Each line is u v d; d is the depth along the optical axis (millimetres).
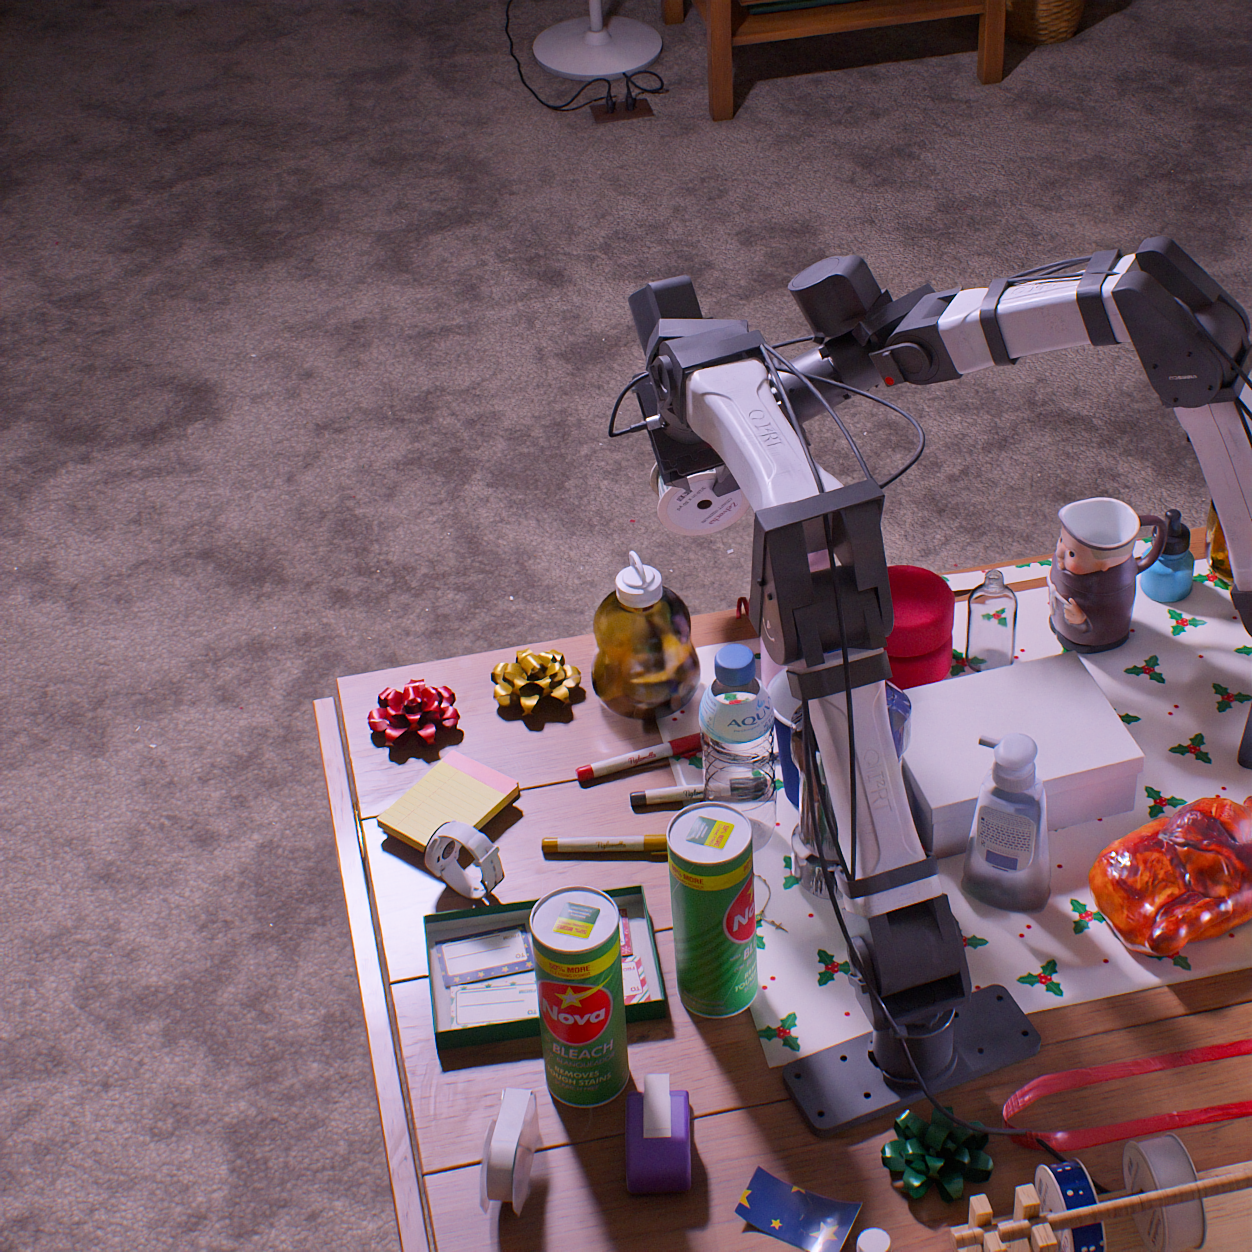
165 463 3872
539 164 4594
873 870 1853
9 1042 2945
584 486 3798
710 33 4601
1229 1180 1600
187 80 4897
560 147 4644
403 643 3511
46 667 3488
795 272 4272
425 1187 1856
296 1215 2738
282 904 3113
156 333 4169
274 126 4735
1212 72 4818
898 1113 1900
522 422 3937
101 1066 2912
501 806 2159
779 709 2154
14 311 4235
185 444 3912
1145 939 1997
